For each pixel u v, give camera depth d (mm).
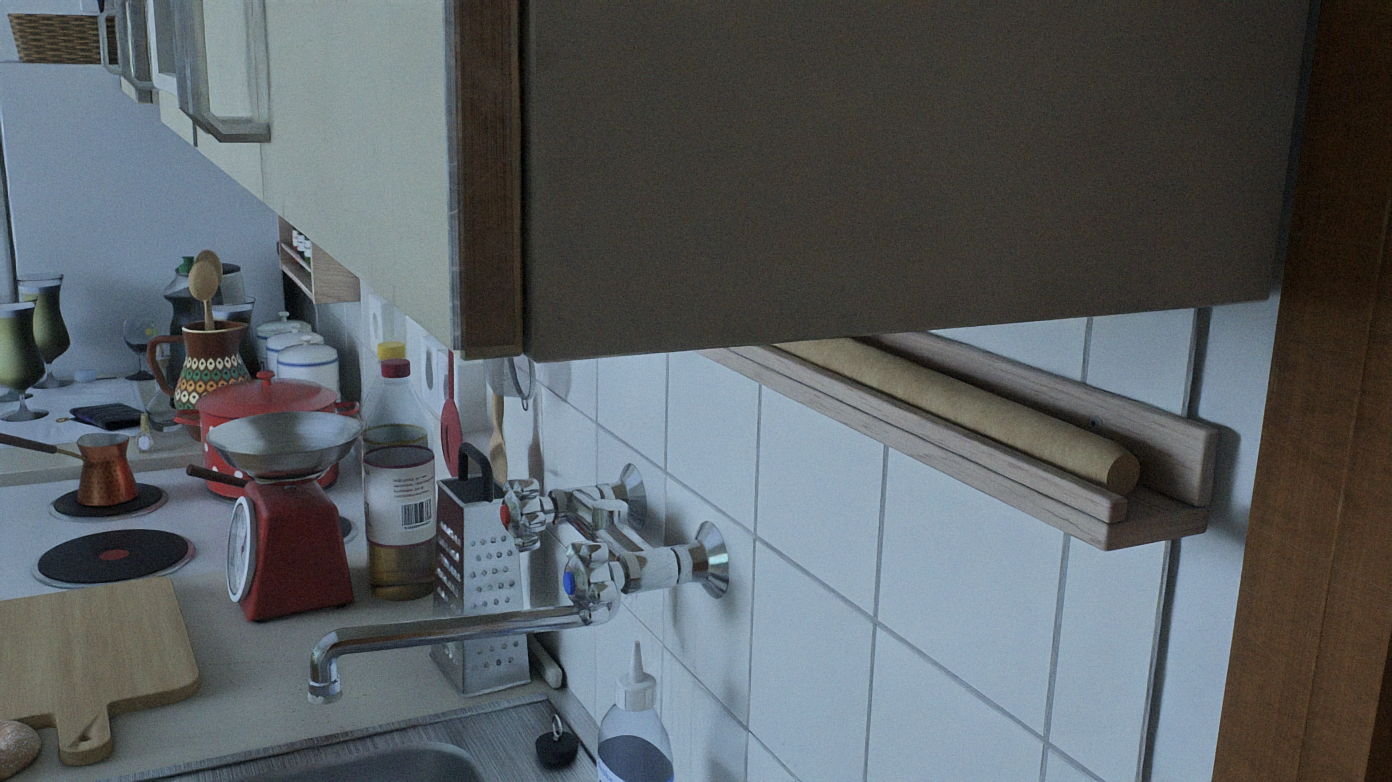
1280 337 469
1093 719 588
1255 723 495
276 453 1485
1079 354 575
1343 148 438
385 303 1780
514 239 340
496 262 339
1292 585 474
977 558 656
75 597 1433
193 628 1400
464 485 1310
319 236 528
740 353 754
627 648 1122
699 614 976
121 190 2424
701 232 362
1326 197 446
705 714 983
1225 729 509
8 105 2308
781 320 380
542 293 345
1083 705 593
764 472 859
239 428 1479
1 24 2758
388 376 1431
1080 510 503
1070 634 597
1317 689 468
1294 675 476
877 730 759
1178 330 521
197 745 1165
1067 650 600
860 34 369
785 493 835
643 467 1052
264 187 671
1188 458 510
